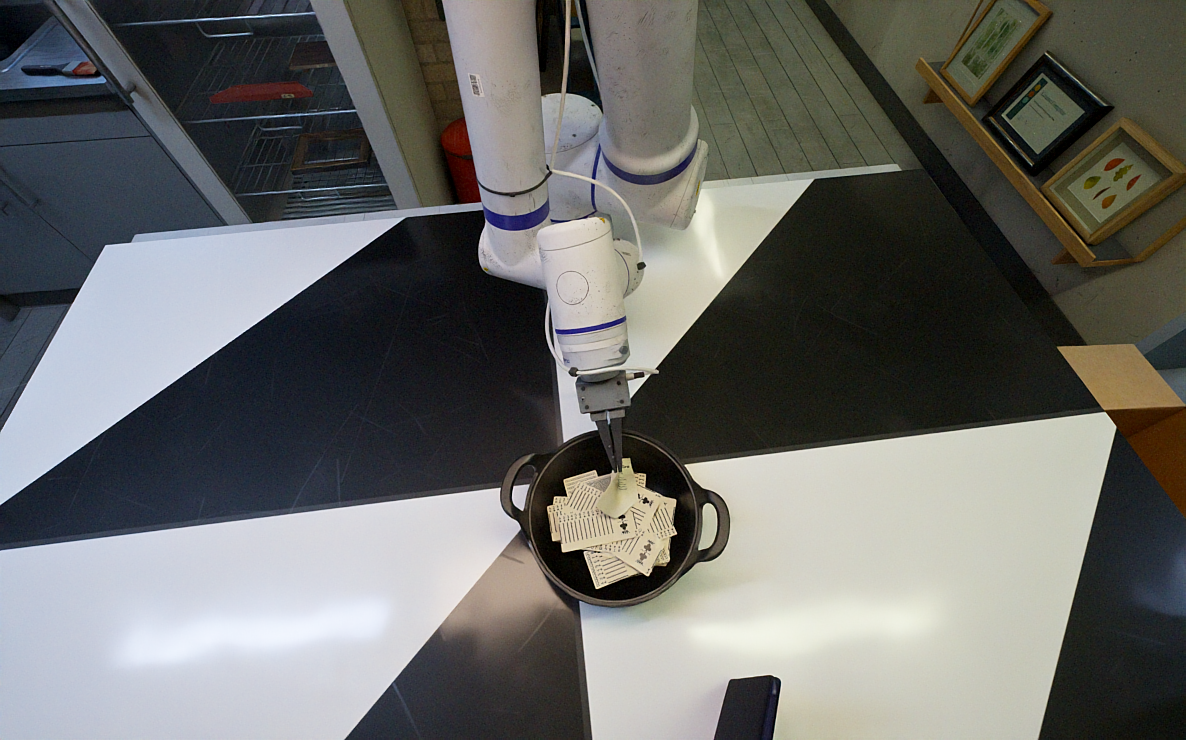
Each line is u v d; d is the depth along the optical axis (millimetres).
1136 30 1541
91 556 777
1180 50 1439
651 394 918
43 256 1814
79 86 1331
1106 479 822
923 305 1021
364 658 699
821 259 1093
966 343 970
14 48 1671
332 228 1165
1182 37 1432
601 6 555
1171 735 642
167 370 959
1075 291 1829
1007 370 936
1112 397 1431
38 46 1441
